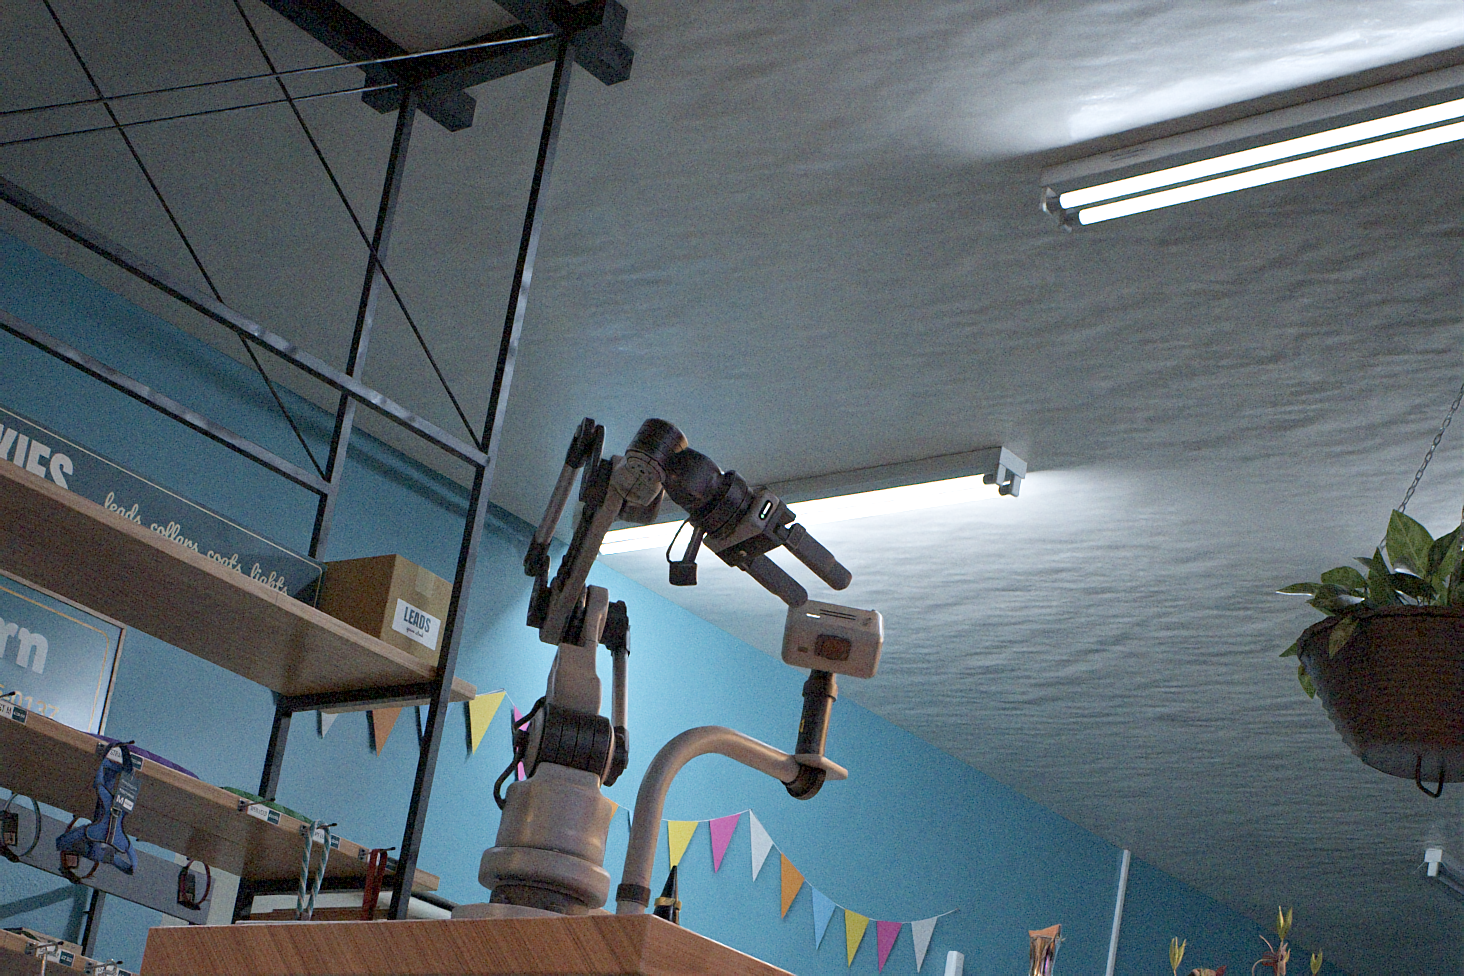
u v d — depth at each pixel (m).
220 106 6.141
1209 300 6.223
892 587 8.337
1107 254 6.095
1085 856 10.528
